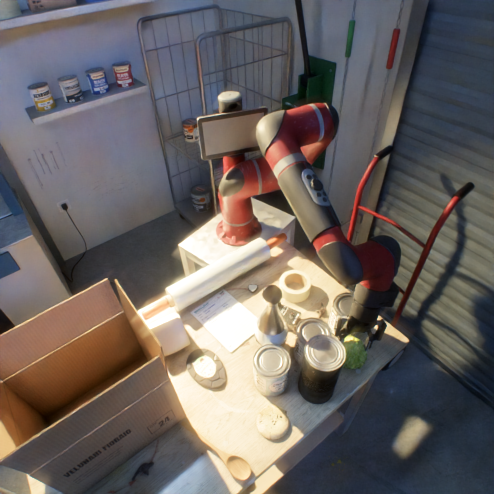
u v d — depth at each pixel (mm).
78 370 922
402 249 1808
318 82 1796
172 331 1052
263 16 1895
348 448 1633
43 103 1851
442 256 1625
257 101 2363
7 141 1990
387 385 1846
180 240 2772
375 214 1447
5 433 653
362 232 1971
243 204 1405
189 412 944
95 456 752
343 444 1648
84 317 842
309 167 836
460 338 1725
